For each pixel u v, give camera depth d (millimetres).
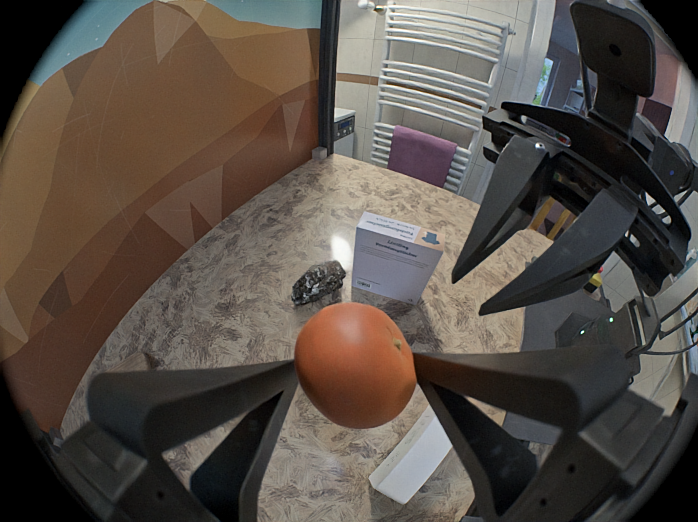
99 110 139
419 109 869
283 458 232
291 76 484
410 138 966
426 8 517
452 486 208
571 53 2001
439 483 214
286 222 539
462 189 1112
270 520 155
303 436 259
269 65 405
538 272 68
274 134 555
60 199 130
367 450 253
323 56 513
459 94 737
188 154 360
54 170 100
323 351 67
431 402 71
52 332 127
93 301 237
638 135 58
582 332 290
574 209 94
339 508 186
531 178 81
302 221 544
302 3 334
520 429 228
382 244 335
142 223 321
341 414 61
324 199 607
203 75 287
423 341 374
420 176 1073
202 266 433
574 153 81
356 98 1042
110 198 234
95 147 166
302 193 620
